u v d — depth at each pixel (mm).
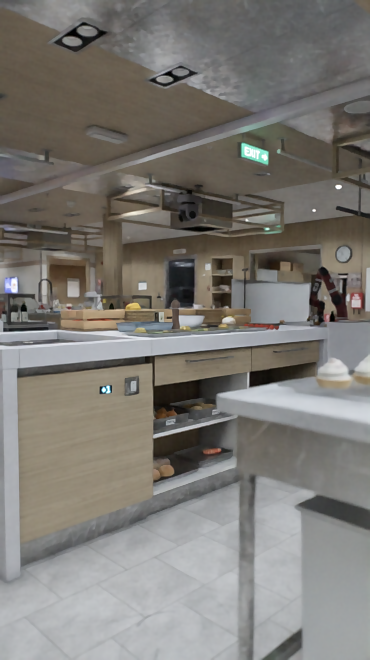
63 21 2511
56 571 2091
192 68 3008
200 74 3094
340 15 2450
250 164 5132
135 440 2468
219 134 3992
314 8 2392
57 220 8784
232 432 3189
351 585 1147
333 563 1176
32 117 3833
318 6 2375
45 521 2146
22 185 6109
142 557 2207
